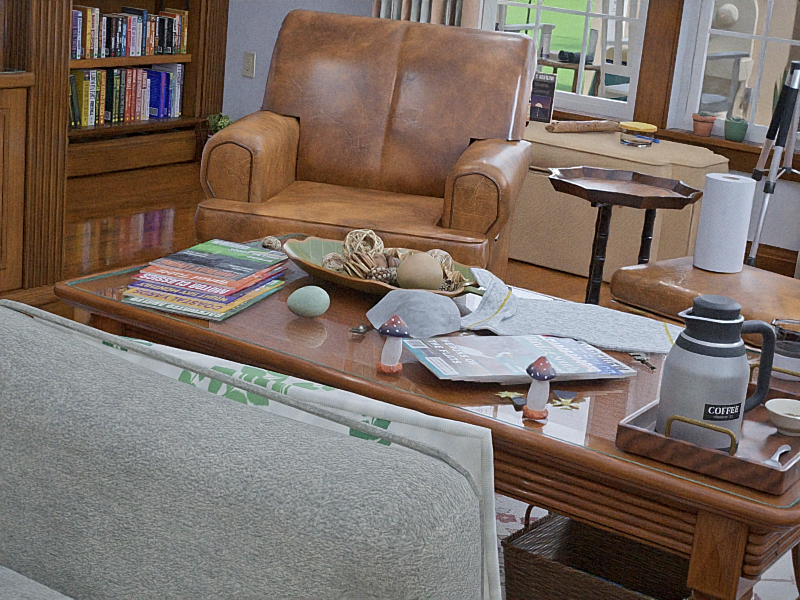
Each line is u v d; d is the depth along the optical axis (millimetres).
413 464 960
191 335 2591
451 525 936
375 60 4472
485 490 1137
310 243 3098
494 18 5915
